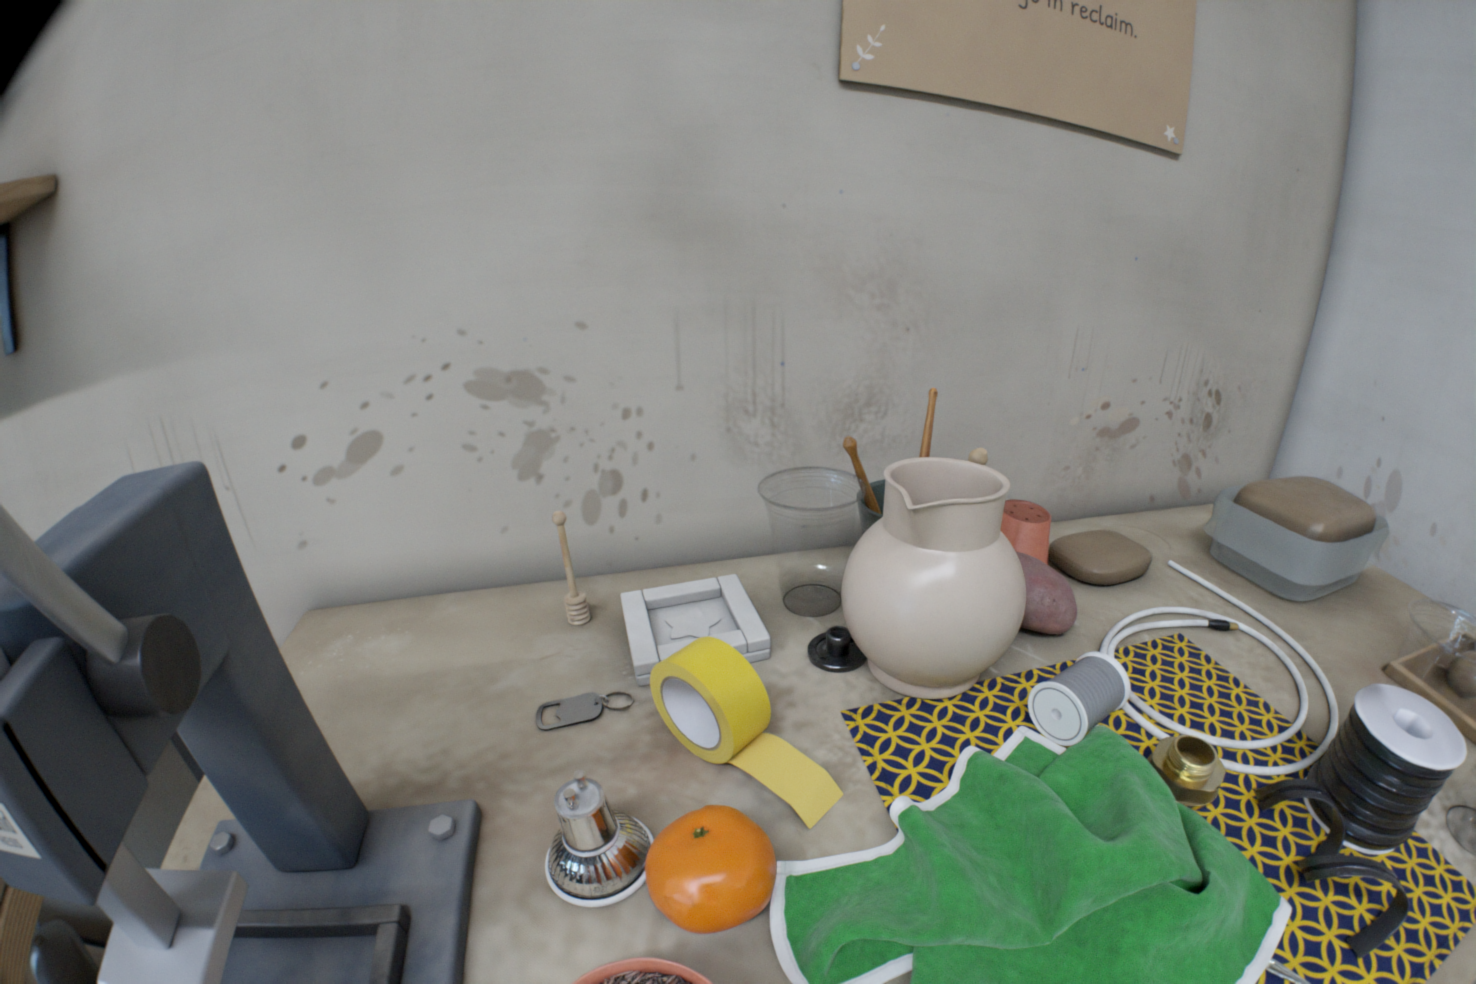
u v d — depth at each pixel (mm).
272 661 232
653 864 280
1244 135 605
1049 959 273
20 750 74
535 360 496
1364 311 707
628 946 273
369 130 359
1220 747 413
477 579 568
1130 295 663
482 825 326
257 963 202
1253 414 830
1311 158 649
